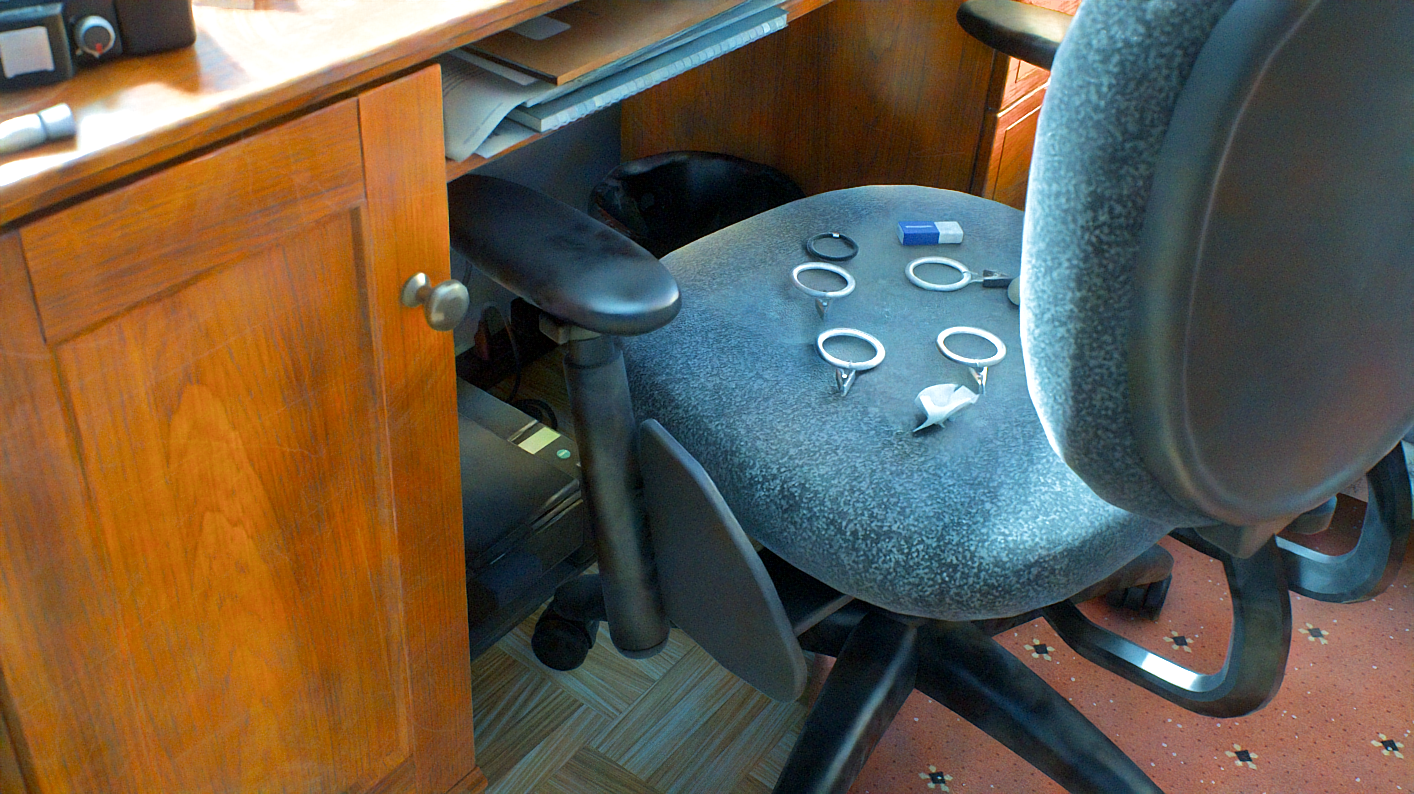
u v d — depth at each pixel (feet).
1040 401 2.624
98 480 2.430
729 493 3.337
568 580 4.530
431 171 2.753
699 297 3.830
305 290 2.645
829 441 3.345
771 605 3.165
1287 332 2.564
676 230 5.772
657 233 5.745
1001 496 3.214
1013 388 3.557
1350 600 3.433
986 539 3.125
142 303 2.333
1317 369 2.668
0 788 2.718
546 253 3.083
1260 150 2.288
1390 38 2.295
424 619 3.332
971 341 3.731
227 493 2.689
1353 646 4.880
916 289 3.923
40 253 2.140
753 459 3.317
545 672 4.607
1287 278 2.492
